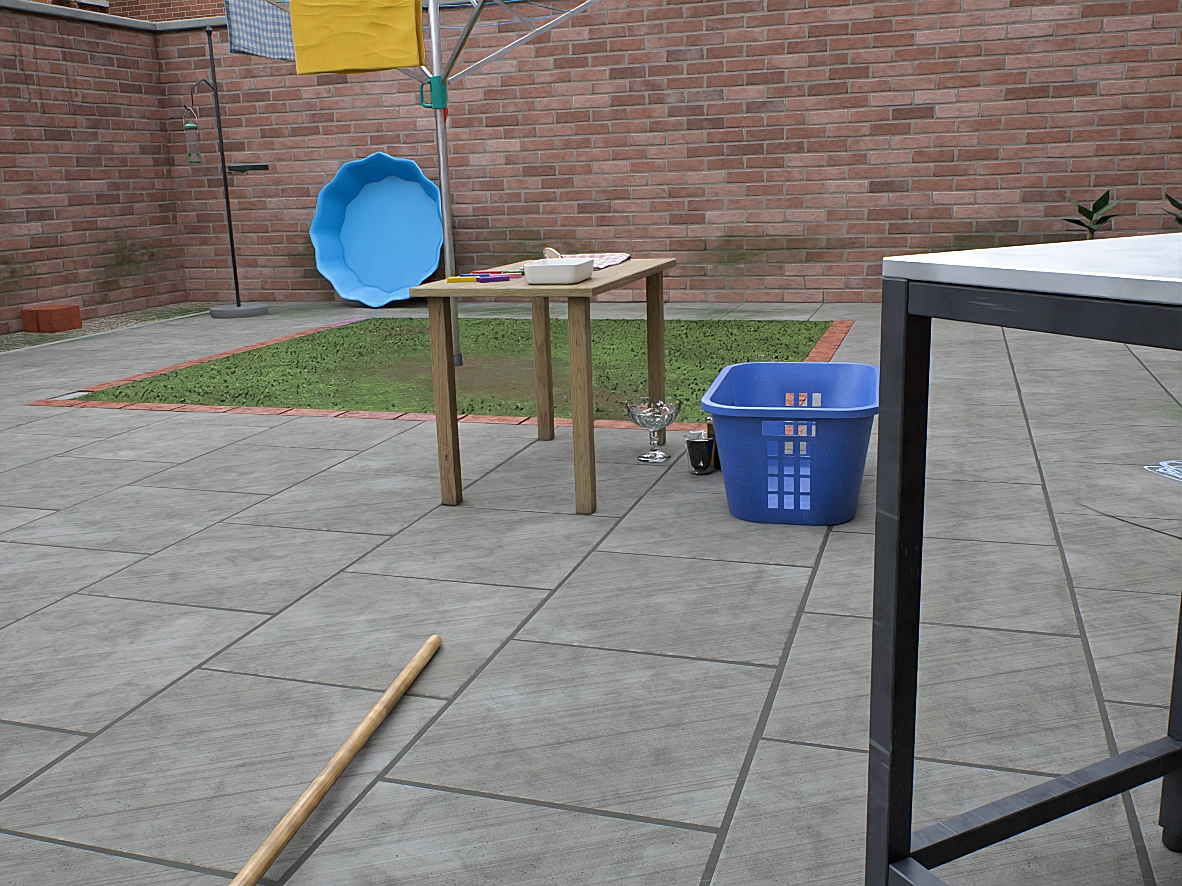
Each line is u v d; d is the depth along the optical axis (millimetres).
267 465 3074
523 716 1594
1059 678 1652
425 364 4650
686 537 2342
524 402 3773
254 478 2944
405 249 6866
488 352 4908
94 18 6632
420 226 6830
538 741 1523
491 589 2088
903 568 944
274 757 1504
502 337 5344
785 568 2143
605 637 1853
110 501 2769
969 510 2459
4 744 1567
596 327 5581
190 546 2400
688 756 1470
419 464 3022
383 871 1247
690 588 2057
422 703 1644
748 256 6321
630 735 1530
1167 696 1586
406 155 6828
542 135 6529
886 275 902
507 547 2321
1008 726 1517
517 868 1244
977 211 5886
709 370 4276
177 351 5283
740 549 2256
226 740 1554
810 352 4598
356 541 2397
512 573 2169
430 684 1704
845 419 2285
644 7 6176
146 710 1653
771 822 1314
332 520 2550
